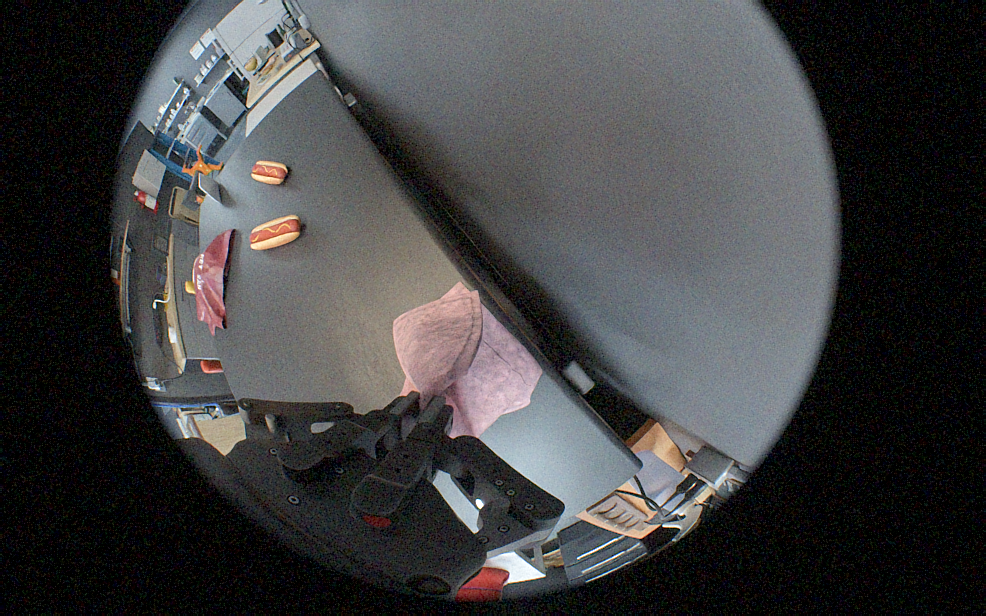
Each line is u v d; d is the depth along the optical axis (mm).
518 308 1248
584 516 216
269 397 247
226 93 1702
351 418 77
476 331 182
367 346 277
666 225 103
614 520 173
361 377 264
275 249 331
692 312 111
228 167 435
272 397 248
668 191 90
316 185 359
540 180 202
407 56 230
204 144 1794
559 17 71
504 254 578
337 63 866
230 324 292
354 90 1005
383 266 307
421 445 61
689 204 81
